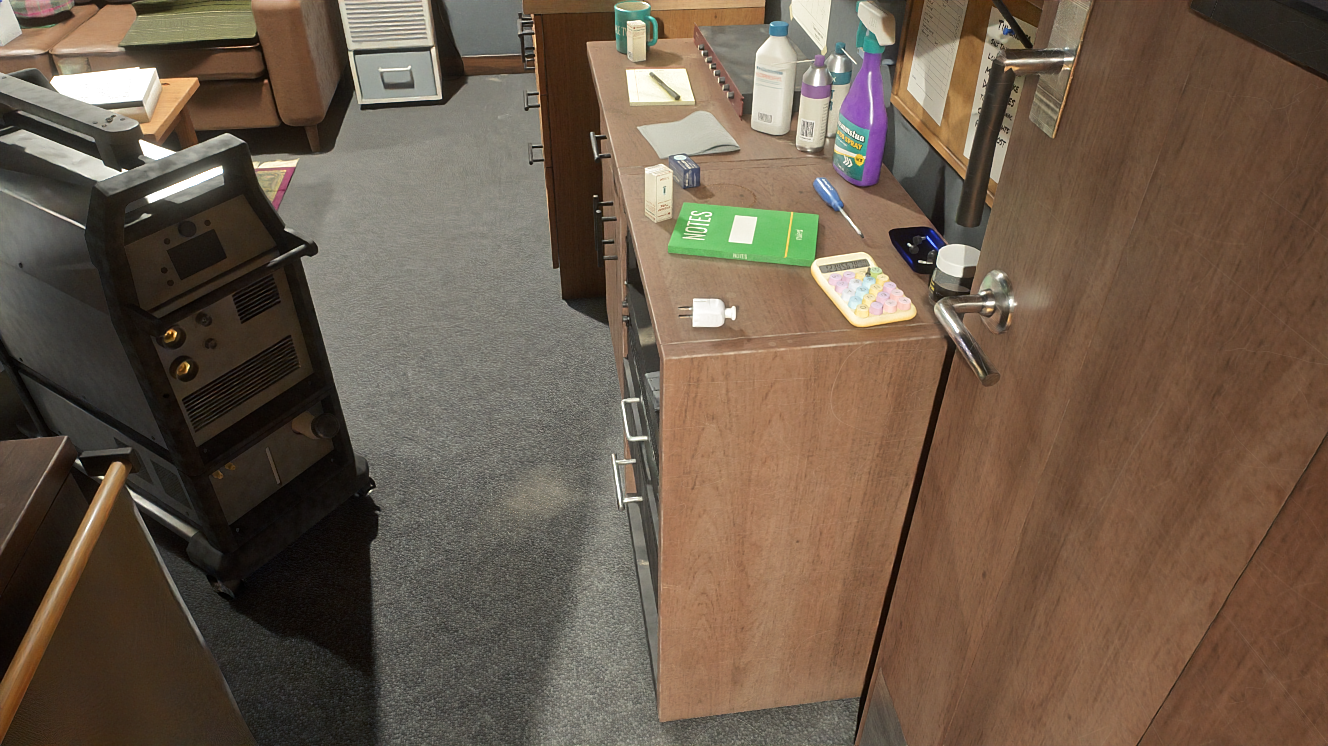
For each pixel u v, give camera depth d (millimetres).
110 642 984
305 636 1709
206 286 1498
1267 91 540
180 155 1378
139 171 1332
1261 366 557
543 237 2961
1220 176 583
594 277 2631
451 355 2433
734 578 1362
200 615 1746
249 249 1549
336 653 1680
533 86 4085
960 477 1016
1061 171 771
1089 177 730
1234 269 575
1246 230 563
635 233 1338
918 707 1194
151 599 1092
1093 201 726
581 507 1985
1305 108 513
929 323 1156
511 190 3236
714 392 1134
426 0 3621
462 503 1992
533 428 2196
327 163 3405
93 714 943
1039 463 837
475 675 1645
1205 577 620
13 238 1493
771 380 1135
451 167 3387
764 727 1568
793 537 1324
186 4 3342
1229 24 562
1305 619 534
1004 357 894
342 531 1923
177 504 1711
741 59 1847
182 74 3199
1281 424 544
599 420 2222
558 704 1600
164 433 1526
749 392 1142
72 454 1032
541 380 2349
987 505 952
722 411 1155
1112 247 704
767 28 2021
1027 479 862
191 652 1189
